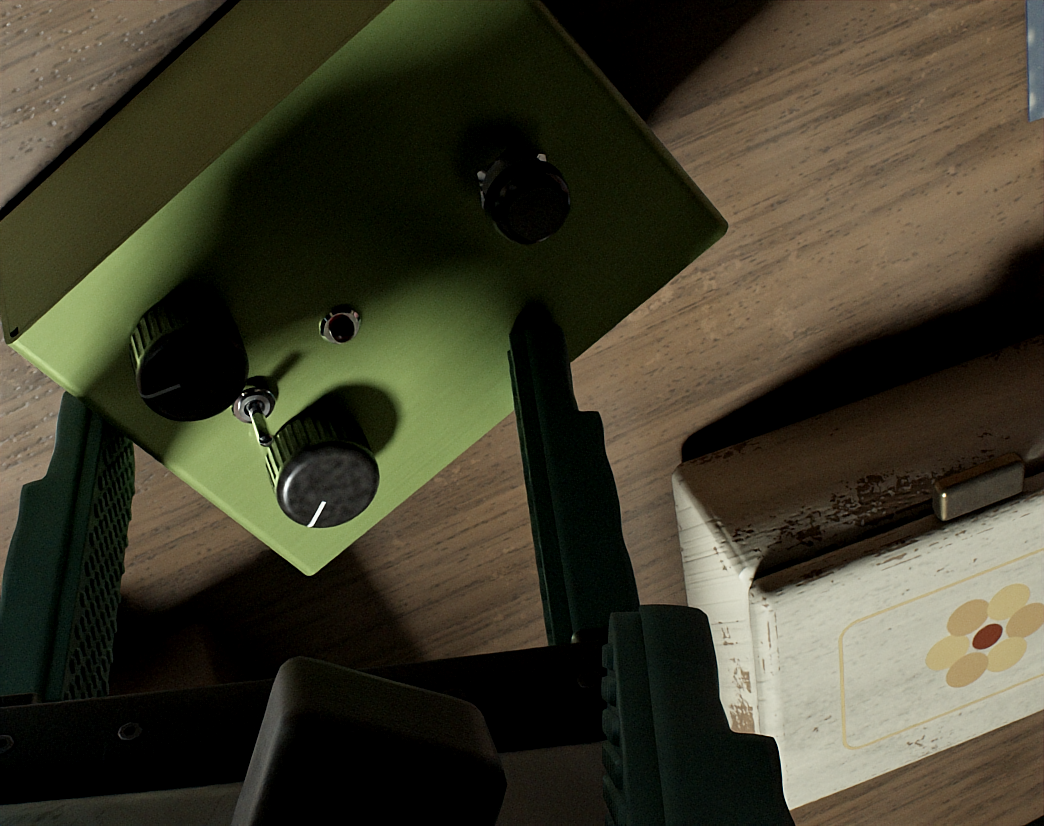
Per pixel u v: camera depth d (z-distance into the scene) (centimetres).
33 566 32.4
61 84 36.7
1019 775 59.2
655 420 45.8
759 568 42.5
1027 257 46.0
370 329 35.8
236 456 36.7
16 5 35.5
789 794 45.8
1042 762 59.1
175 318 33.6
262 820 17.2
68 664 30.4
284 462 35.8
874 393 47.3
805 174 42.7
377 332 35.8
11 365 40.2
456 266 35.4
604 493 31.5
